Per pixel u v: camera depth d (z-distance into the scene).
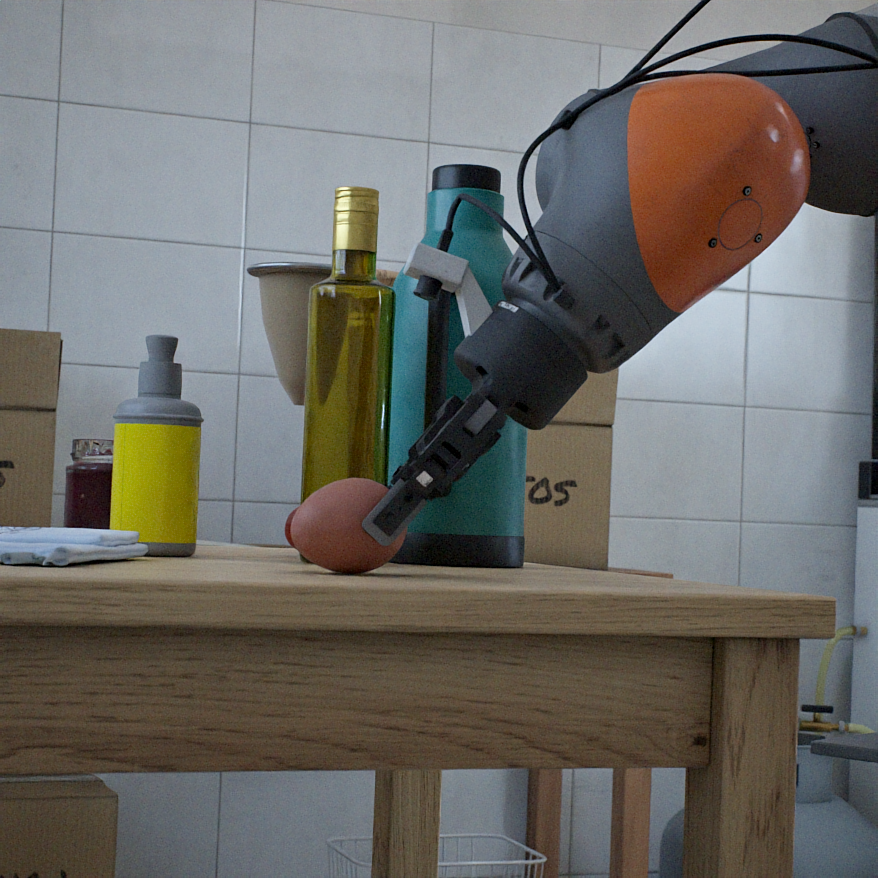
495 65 3.041
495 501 1.366
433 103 3.004
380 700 1.024
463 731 1.040
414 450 1.166
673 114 1.122
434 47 3.006
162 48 2.857
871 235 3.273
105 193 2.823
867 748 1.624
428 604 1.002
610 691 1.071
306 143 2.931
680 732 1.085
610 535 3.092
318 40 2.941
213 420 2.871
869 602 3.161
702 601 1.057
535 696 1.055
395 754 1.026
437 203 1.400
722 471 3.165
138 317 2.835
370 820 2.941
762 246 1.155
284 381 1.573
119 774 2.810
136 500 1.305
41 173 2.791
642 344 1.148
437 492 1.097
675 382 3.139
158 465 1.306
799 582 3.210
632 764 1.074
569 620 1.029
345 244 1.291
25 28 2.788
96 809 2.470
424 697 1.033
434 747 1.034
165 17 2.860
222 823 2.862
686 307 1.154
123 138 2.834
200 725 0.990
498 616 1.015
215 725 0.993
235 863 2.867
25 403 2.475
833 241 3.247
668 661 1.083
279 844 2.891
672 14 3.158
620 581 1.194
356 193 1.292
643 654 1.078
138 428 1.308
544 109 3.069
